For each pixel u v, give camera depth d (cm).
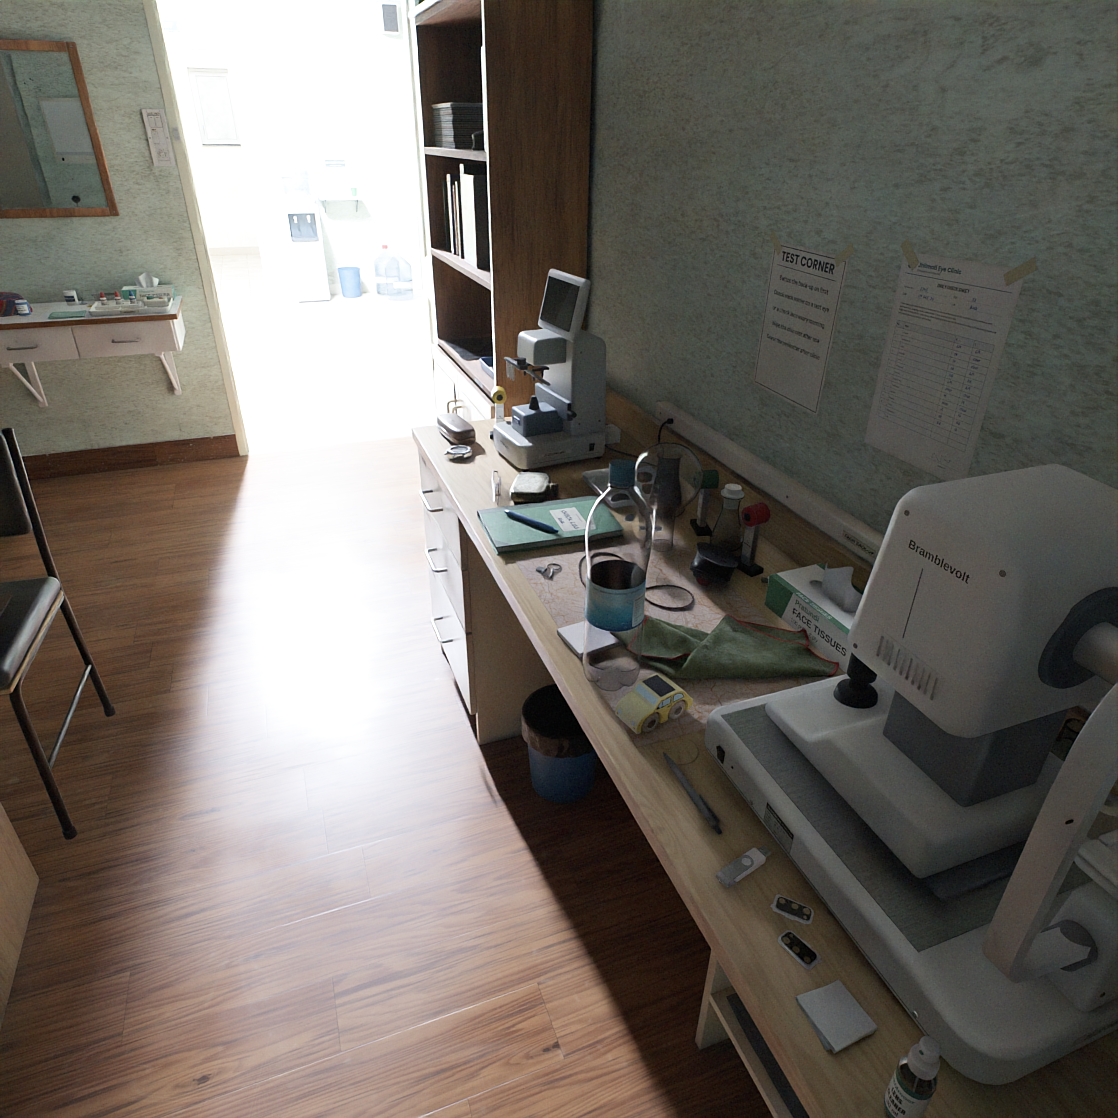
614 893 167.1
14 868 157.8
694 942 157.1
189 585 278.7
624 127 184.7
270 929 158.8
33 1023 141.7
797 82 126.4
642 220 184.1
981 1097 63.5
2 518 177.7
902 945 68.7
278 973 150.6
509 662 197.2
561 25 184.6
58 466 361.9
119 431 365.4
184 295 348.2
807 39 122.6
